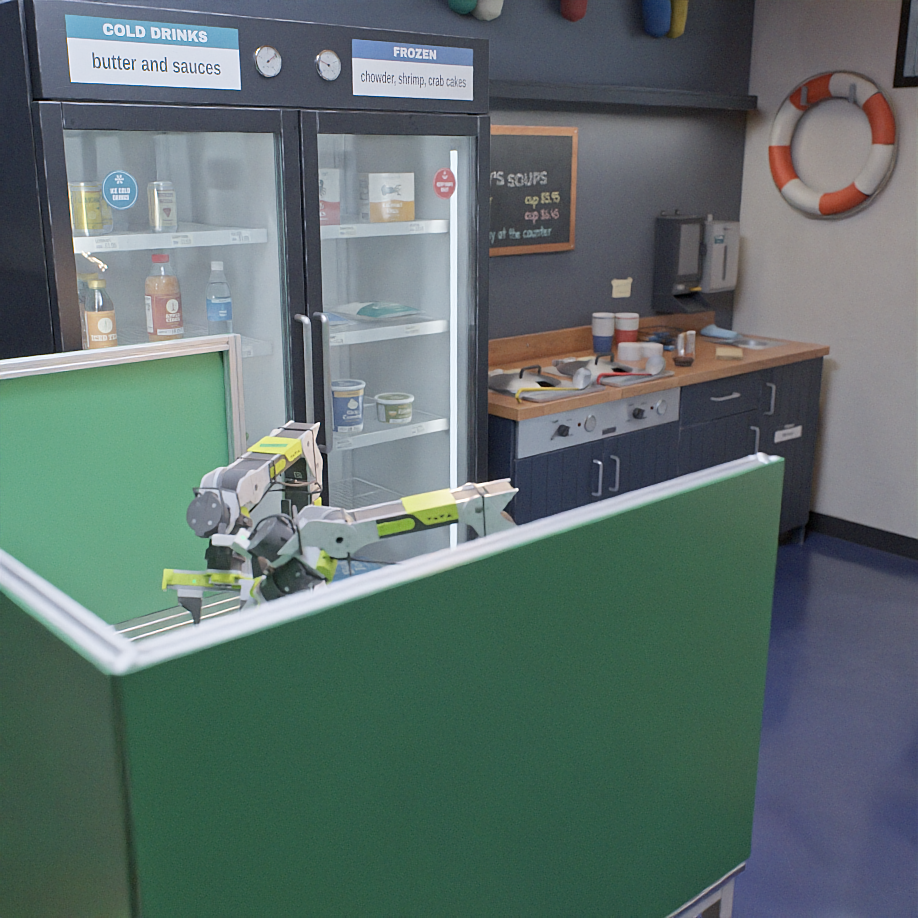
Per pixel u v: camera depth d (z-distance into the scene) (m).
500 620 1.087
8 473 2.101
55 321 2.362
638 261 4.673
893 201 4.519
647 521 1.219
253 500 1.783
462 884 1.132
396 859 1.057
